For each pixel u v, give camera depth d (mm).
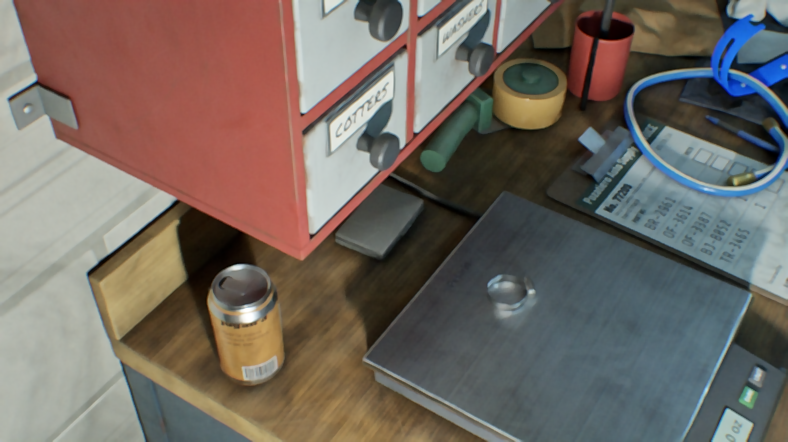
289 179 629
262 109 599
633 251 982
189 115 650
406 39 694
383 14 588
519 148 1188
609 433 813
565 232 1001
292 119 592
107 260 914
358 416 879
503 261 967
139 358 939
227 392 897
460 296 929
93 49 668
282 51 554
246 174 655
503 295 931
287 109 585
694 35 1377
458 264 962
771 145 1189
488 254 974
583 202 1107
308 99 599
